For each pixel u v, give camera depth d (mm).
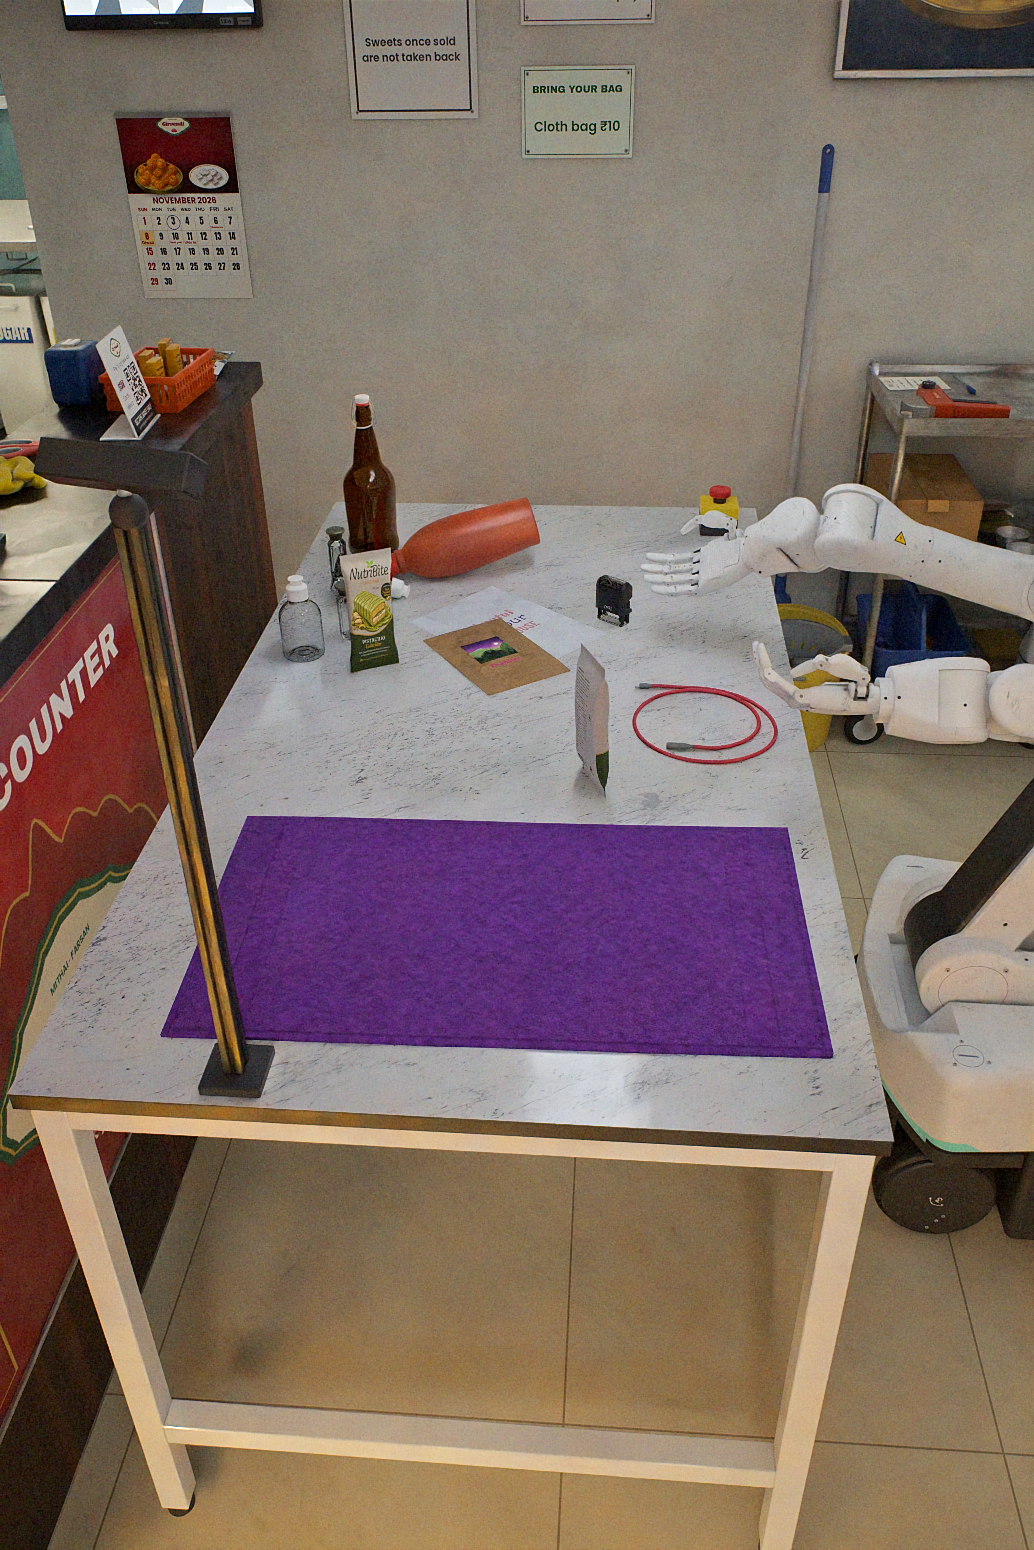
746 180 2925
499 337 3165
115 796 1735
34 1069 1215
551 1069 1204
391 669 1894
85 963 1343
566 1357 1816
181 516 1983
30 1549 1546
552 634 1982
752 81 2813
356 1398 1769
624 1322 1862
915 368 3087
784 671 1869
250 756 1691
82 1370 1690
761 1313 1871
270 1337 1850
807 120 2847
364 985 1301
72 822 1597
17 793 1445
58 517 1659
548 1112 1159
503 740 1716
